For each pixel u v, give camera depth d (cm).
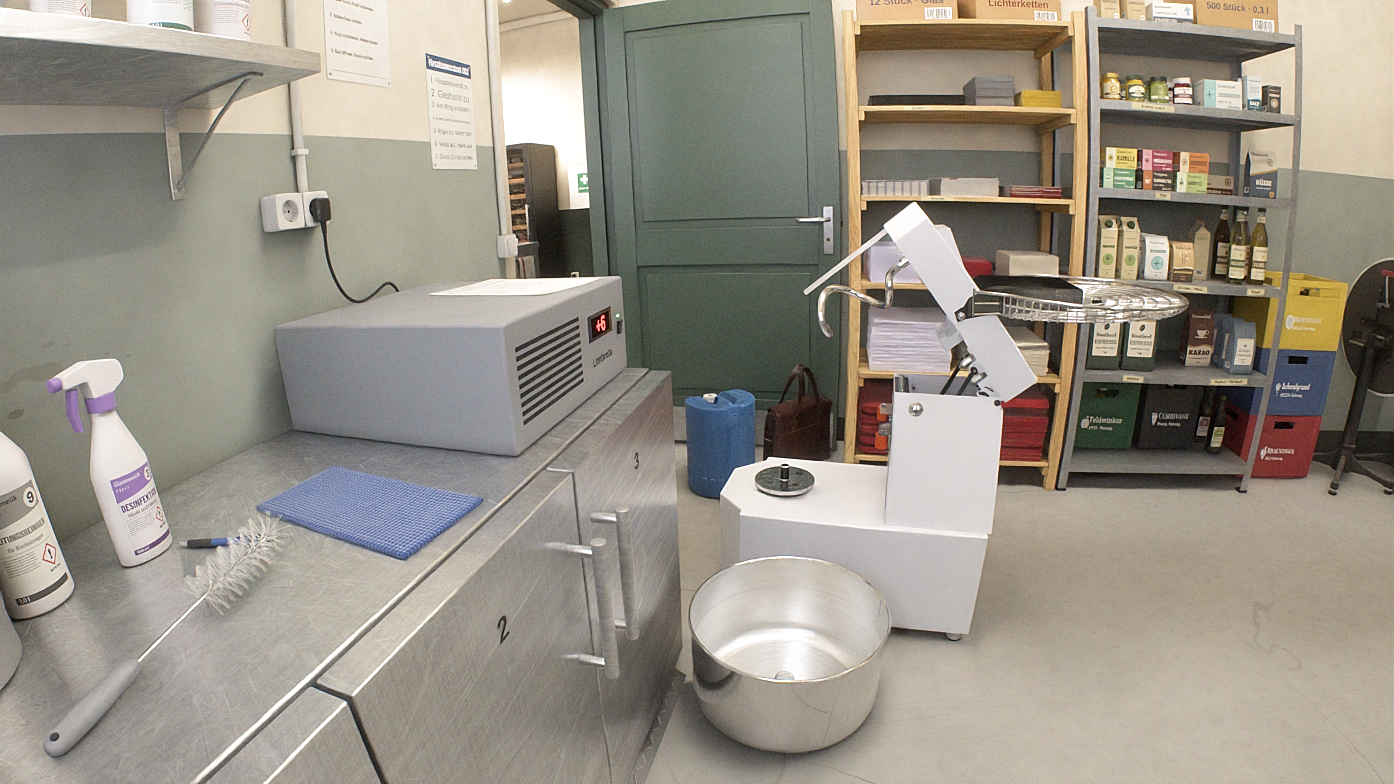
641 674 118.5
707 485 241.9
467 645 59.9
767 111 247.6
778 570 155.5
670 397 132.6
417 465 88.7
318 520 70.9
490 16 163.4
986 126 233.4
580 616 88.5
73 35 44.1
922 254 137.4
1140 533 182.4
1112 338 203.8
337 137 115.8
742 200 261.4
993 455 140.0
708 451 237.7
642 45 254.9
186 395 86.3
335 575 60.1
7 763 30.4
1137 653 130.0
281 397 106.2
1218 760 93.0
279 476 85.5
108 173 70.4
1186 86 170.0
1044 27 182.2
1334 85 173.5
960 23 188.9
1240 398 205.0
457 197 159.2
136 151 74.4
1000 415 139.4
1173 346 229.2
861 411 246.3
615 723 104.0
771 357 276.3
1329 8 165.2
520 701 70.5
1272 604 132.5
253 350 99.6
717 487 240.5
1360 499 170.1
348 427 100.0
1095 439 224.6
